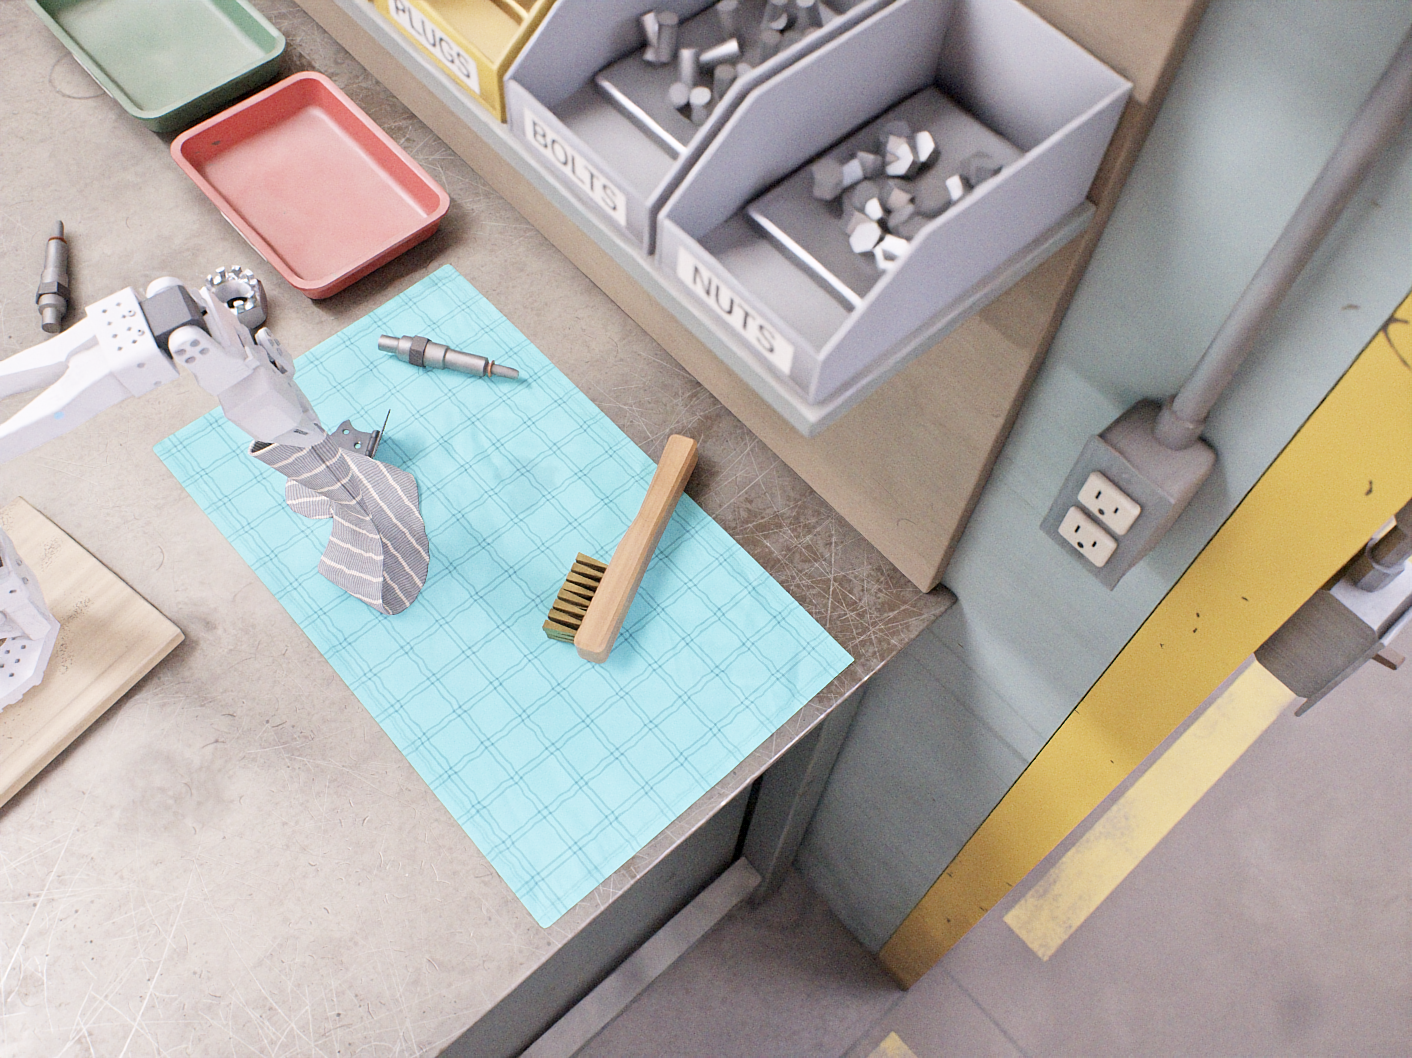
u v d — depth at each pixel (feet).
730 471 3.600
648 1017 5.795
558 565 3.432
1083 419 2.663
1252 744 6.566
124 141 4.037
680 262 2.008
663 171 2.152
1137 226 2.257
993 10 2.084
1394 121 1.724
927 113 2.193
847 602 3.432
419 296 3.818
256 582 3.364
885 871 5.177
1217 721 6.612
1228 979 6.014
